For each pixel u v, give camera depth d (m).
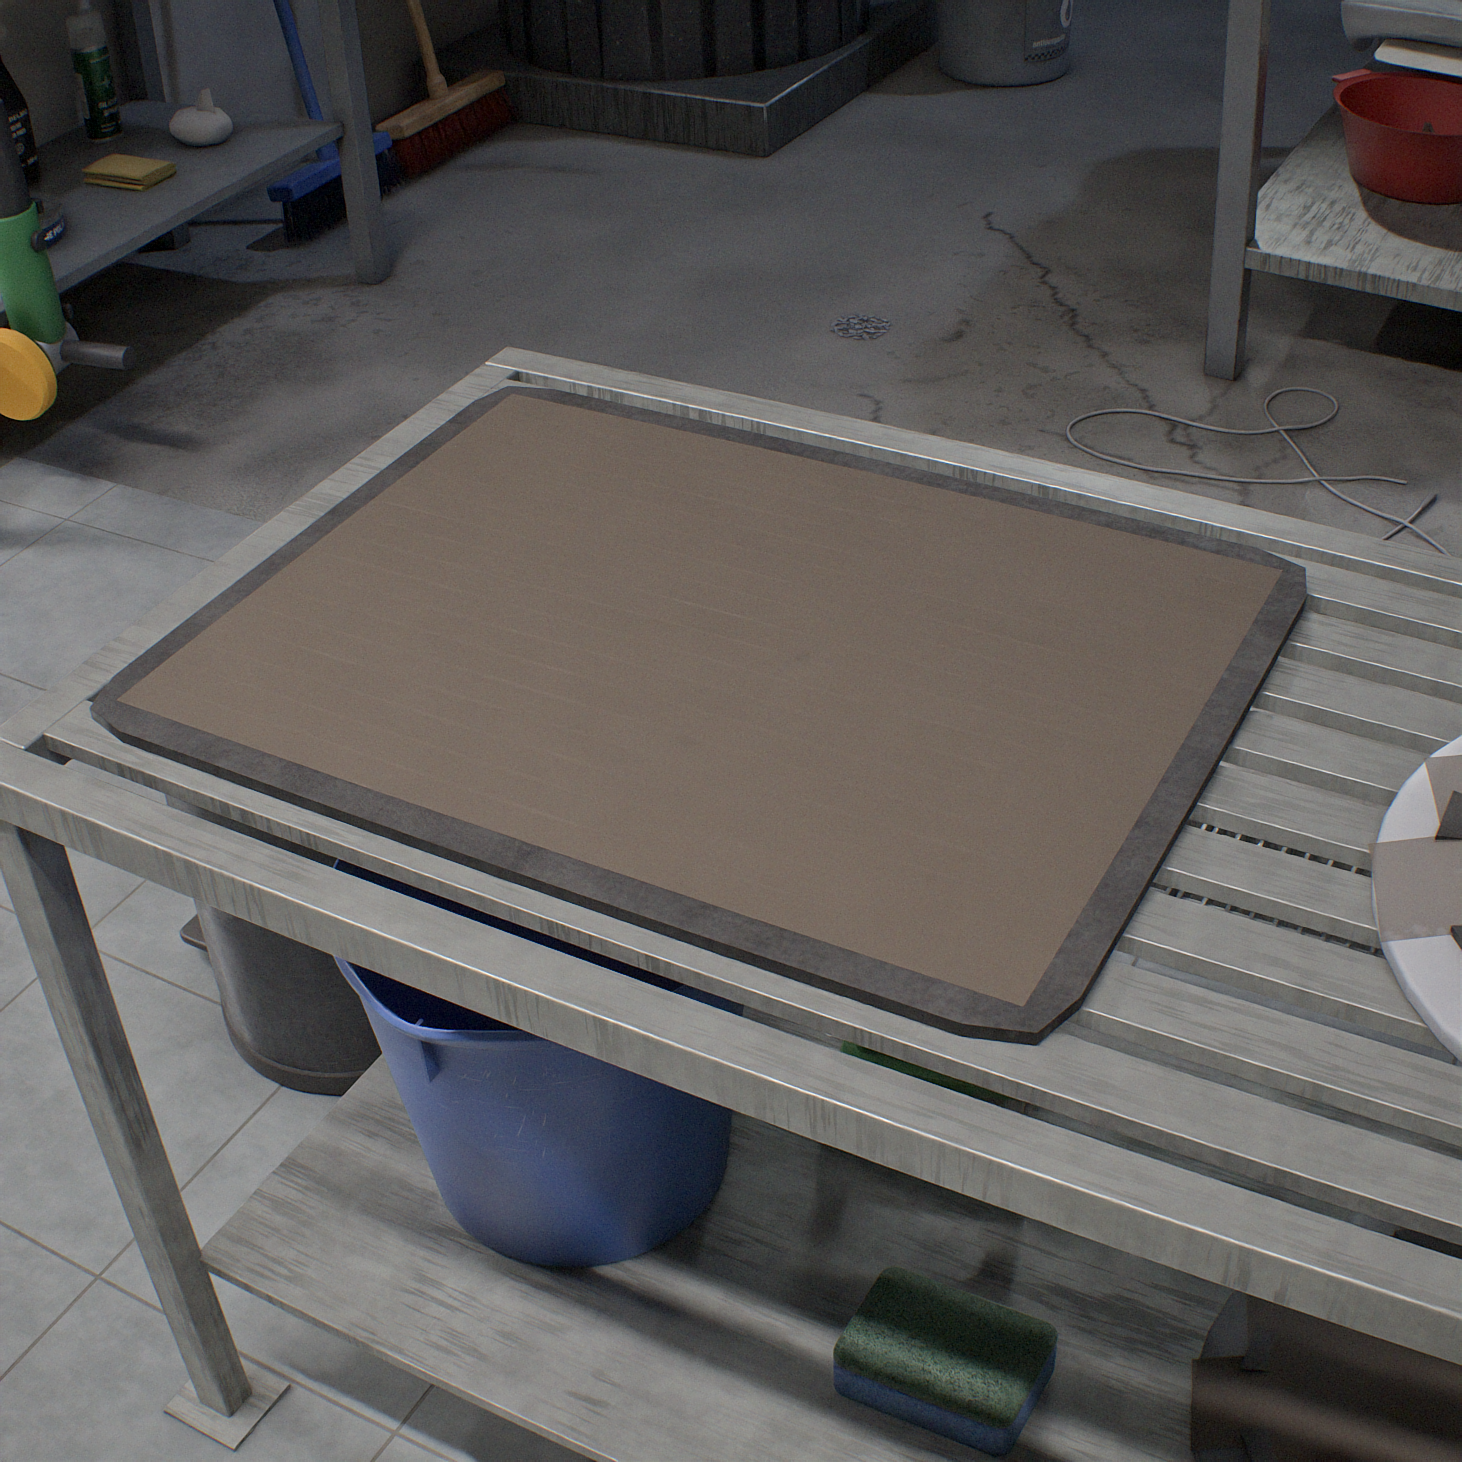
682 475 1.281
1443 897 0.910
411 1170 1.419
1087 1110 0.850
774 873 0.966
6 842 1.113
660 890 0.962
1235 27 2.420
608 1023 0.906
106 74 2.908
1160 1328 1.273
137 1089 1.253
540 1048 1.163
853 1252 1.341
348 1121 1.460
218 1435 1.427
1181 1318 1.278
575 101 3.587
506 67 3.650
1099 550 1.186
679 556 1.202
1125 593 1.147
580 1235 1.312
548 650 1.128
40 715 1.120
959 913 0.936
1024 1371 1.205
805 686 1.088
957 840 0.979
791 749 1.044
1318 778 1.027
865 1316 1.248
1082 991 0.892
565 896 0.969
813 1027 0.909
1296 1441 1.165
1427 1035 0.873
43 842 1.122
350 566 1.213
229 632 1.161
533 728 1.070
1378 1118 0.842
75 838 1.058
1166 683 1.075
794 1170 1.404
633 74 3.533
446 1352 1.288
